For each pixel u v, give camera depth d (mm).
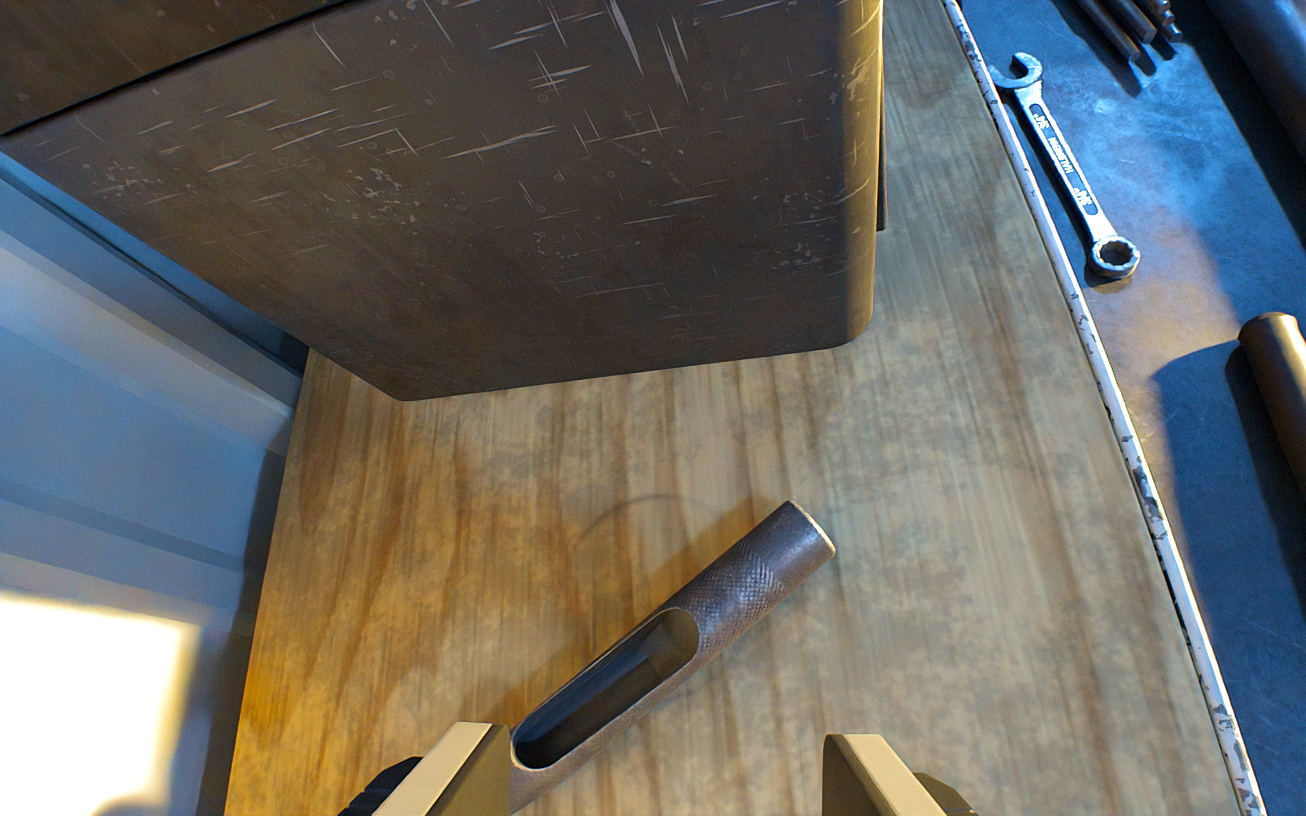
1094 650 160
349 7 110
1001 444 188
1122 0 536
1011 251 211
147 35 113
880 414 202
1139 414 429
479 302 191
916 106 247
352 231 162
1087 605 165
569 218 158
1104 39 562
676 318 197
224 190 149
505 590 214
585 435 229
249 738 218
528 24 112
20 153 137
